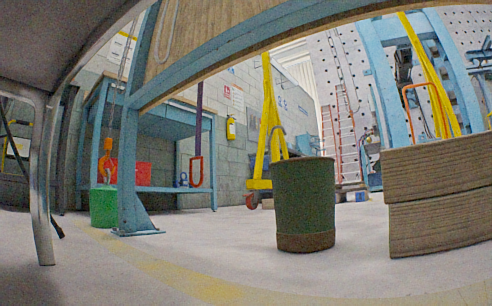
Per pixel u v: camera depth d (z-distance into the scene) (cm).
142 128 170.4
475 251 15.7
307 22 35.3
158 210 197.1
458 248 19.7
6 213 52.6
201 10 58.9
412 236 25.2
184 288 24.6
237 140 318.7
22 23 10.2
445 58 241.1
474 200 19.3
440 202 23.3
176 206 209.4
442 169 24.2
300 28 37.4
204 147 262.3
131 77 70.5
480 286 8.5
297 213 41.8
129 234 58.9
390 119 287.8
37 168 23.3
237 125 324.1
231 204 286.7
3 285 9.1
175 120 160.6
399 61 372.4
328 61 754.3
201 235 67.5
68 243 37.9
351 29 701.6
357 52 685.7
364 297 17.6
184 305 19.7
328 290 21.6
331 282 23.8
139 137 191.6
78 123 141.3
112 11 14.9
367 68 661.1
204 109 185.2
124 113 68.6
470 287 9.6
